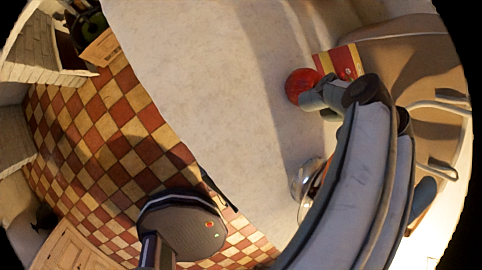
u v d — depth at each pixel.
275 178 0.223
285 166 0.224
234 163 0.199
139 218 0.706
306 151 0.229
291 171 0.229
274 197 0.230
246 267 1.385
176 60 0.156
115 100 0.767
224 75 0.174
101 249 0.880
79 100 0.676
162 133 0.891
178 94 0.165
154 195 0.849
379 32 0.110
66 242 0.548
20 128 0.365
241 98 0.185
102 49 0.533
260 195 0.222
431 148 0.086
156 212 0.714
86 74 0.581
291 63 0.194
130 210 0.914
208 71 0.168
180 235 0.778
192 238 0.804
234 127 0.190
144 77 0.151
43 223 0.447
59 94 0.597
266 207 0.231
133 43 0.136
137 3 0.121
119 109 0.786
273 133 0.206
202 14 0.150
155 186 0.938
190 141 0.180
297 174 0.227
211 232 0.829
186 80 0.164
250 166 0.206
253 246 1.303
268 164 0.214
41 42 0.198
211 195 1.058
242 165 0.203
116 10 0.114
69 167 0.715
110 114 0.775
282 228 0.256
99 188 0.820
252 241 1.279
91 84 0.688
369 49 0.143
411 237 0.240
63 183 0.703
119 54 0.709
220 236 0.853
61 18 0.318
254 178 0.212
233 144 0.194
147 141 0.874
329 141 0.242
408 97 0.113
